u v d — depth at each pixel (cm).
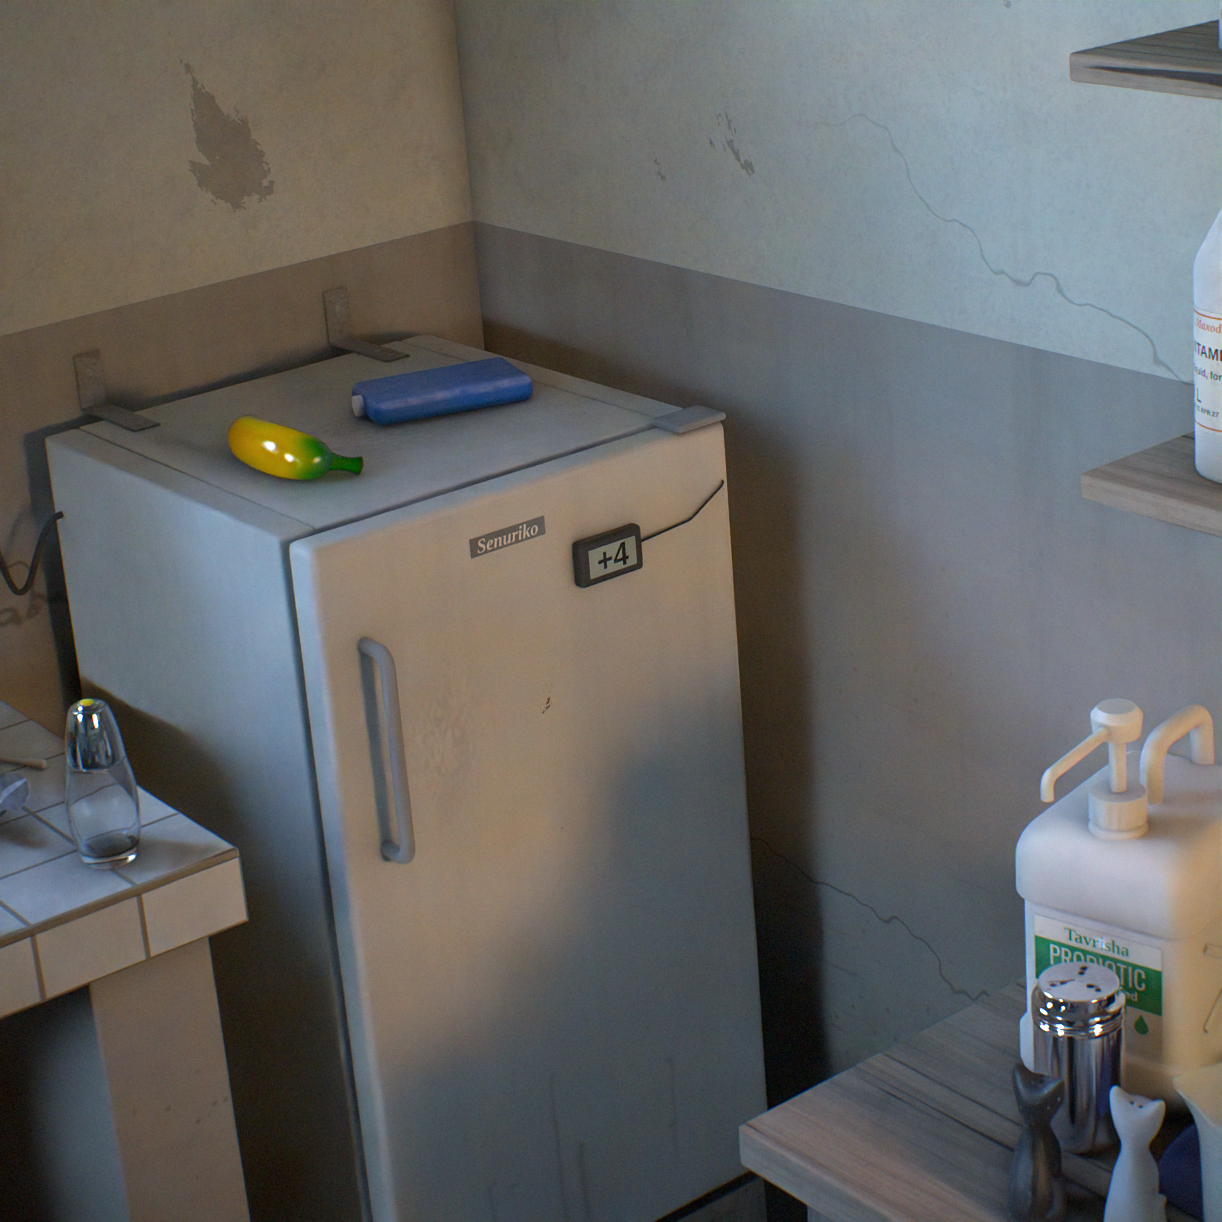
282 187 283.8
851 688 266.4
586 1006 256.7
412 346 288.0
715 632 258.2
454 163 297.5
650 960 261.0
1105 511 231.9
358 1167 248.9
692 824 261.1
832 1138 190.4
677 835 260.1
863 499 257.7
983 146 232.9
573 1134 258.9
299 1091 254.9
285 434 243.9
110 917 216.6
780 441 265.8
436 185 296.5
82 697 279.8
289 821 241.8
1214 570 223.2
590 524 245.4
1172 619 228.5
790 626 271.9
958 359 242.2
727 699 260.9
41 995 213.7
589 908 254.5
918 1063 199.5
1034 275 231.8
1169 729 192.1
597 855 253.9
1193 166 214.3
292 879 244.3
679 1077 266.8
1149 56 189.9
